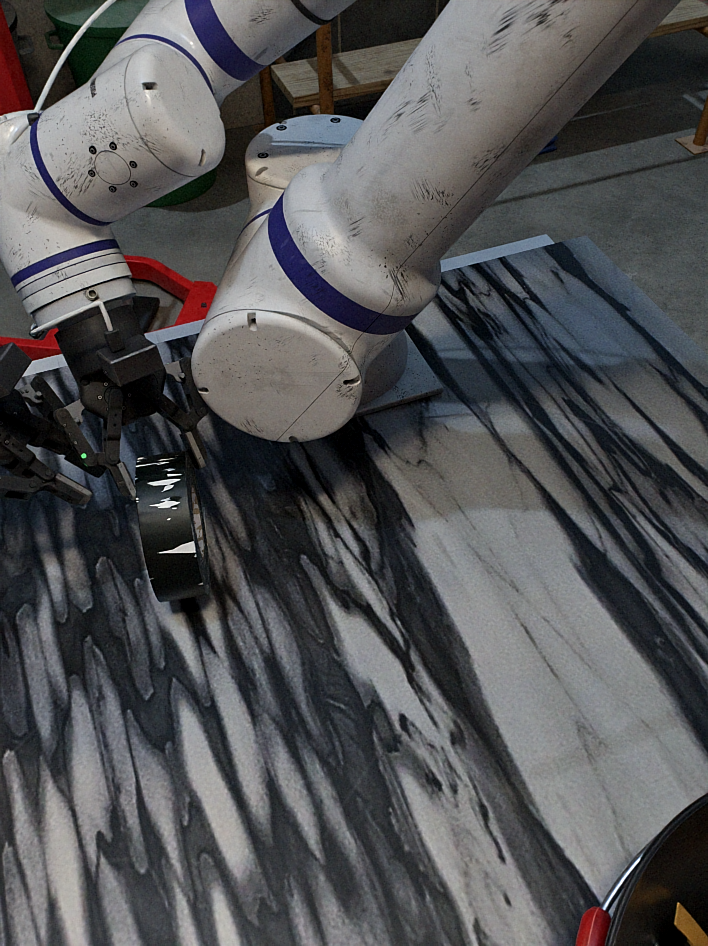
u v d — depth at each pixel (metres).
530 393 1.033
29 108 1.973
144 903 0.659
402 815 0.699
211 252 2.682
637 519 0.900
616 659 0.791
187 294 2.439
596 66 0.535
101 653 0.806
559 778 0.717
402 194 0.613
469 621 0.821
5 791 0.720
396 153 0.600
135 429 1.005
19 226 0.696
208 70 0.715
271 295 0.692
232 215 2.823
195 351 0.728
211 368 0.737
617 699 0.764
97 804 0.711
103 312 0.673
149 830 0.696
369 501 0.924
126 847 0.687
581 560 0.866
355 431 0.996
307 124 0.891
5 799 0.716
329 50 2.319
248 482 0.946
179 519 0.745
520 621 0.820
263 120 3.244
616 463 0.954
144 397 0.774
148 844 0.689
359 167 0.626
